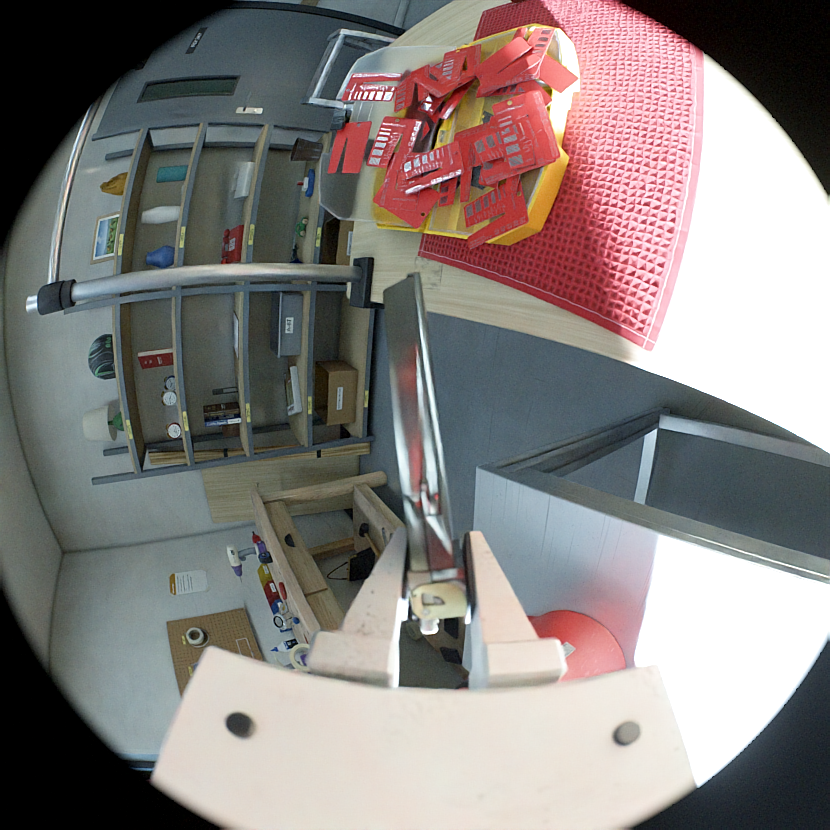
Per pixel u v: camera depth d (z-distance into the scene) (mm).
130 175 896
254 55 1029
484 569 99
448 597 93
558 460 473
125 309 1351
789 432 524
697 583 205
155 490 1923
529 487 364
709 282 167
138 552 1826
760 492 604
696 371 189
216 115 1166
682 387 806
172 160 1239
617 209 209
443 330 1660
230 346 1988
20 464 1036
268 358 2176
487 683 61
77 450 1449
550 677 60
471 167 284
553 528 340
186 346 1803
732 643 162
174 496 2030
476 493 435
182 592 1670
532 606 370
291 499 1947
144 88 718
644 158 173
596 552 297
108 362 1293
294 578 1307
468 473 1641
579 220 239
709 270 164
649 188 180
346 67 1413
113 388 1552
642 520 267
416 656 1643
